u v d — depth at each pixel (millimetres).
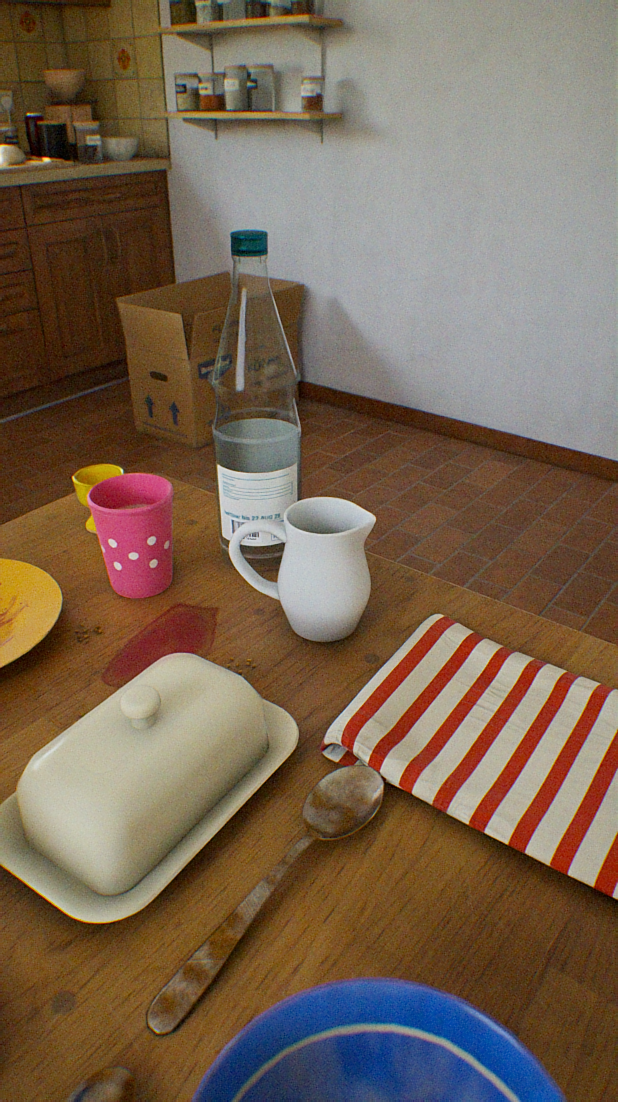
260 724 490
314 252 2959
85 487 739
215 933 394
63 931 403
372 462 2729
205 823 454
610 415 2515
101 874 407
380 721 515
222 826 464
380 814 472
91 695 565
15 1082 338
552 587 2044
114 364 3427
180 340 2622
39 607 632
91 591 682
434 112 2455
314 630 606
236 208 3099
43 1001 371
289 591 596
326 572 579
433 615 619
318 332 3105
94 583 693
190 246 3334
